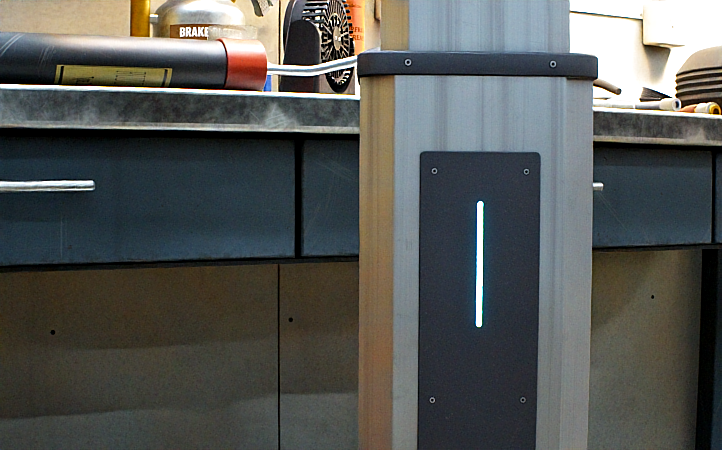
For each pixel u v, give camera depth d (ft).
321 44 4.510
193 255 3.870
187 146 3.841
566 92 2.545
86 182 3.548
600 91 7.459
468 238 2.555
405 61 2.534
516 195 2.549
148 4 5.271
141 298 6.046
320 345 6.569
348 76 4.858
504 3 2.583
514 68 2.535
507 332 2.565
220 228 3.912
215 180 3.895
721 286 7.709
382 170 2.581
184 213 3.848
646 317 7.746
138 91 3.615
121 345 6.005
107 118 3.569
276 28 6.341
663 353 7.841
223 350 6.284
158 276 6.086
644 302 7.730
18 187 3.442
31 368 5.777
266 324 6.400
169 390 6.144
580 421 2.636
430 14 2.586
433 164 2.547
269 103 3.831
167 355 6.130
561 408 2.582
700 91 6.042
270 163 3.989
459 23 2.586
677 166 4.900
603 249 4.803
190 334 6.188
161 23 5.278
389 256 2.574
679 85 6.279
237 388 6.334
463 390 2.573
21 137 3.571
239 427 6.350
